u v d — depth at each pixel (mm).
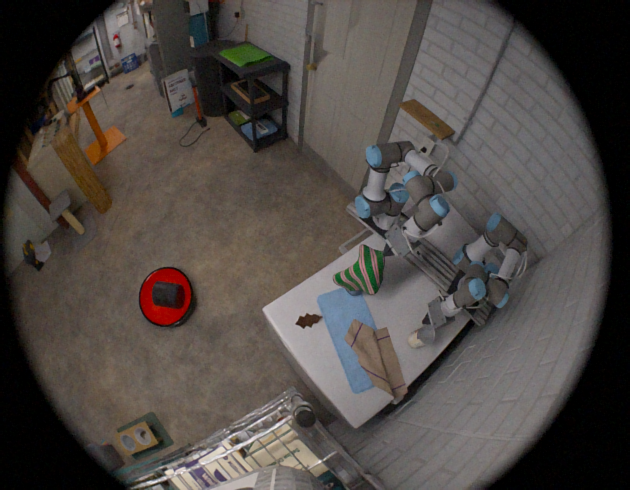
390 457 638
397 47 1149
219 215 2262
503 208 1159
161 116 2896
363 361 981
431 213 705
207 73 2324
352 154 2037
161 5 1751
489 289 736
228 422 1520
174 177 2432
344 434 1169
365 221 1249
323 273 1170
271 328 1203
